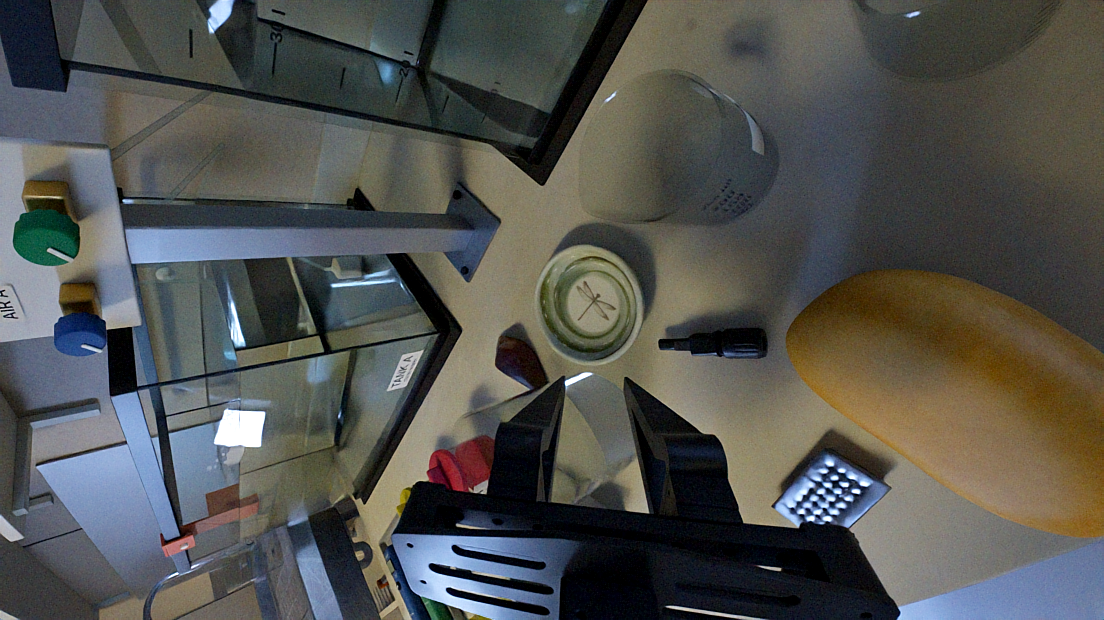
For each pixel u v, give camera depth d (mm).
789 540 111
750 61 212
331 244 326
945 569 172
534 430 159
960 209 158
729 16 216
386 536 703
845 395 166
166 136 451
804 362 179
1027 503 121
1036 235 141
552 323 332
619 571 113
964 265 159
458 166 424
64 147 184
